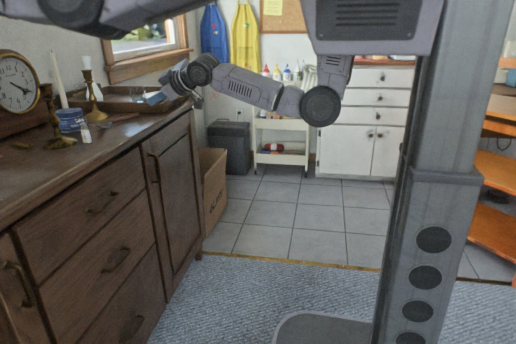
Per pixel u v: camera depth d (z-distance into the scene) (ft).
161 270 4.208
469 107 1.773
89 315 2.863
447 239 2.044
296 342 3.429
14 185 2.306
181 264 4.860
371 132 7.920
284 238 6.495
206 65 2.740
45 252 2.357
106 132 3.369
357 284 5.346
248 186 8.533
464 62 1.697
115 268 3.007
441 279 2.161
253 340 4.448
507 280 5.375
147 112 4.024
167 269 4.332
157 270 4.057
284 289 5.274
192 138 4.908
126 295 3.414
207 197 6.395
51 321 2.455
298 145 9.643
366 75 7.441
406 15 1.504
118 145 3.036
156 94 3.132
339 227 6.804
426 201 1.980
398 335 2.418
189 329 4.623
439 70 1.736
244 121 9.824
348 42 1.643
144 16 1.379
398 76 7.334
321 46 1.684
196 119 9.362
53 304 2.458
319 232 6.658
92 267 2.865
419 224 2.047
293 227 6.846
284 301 5.051
